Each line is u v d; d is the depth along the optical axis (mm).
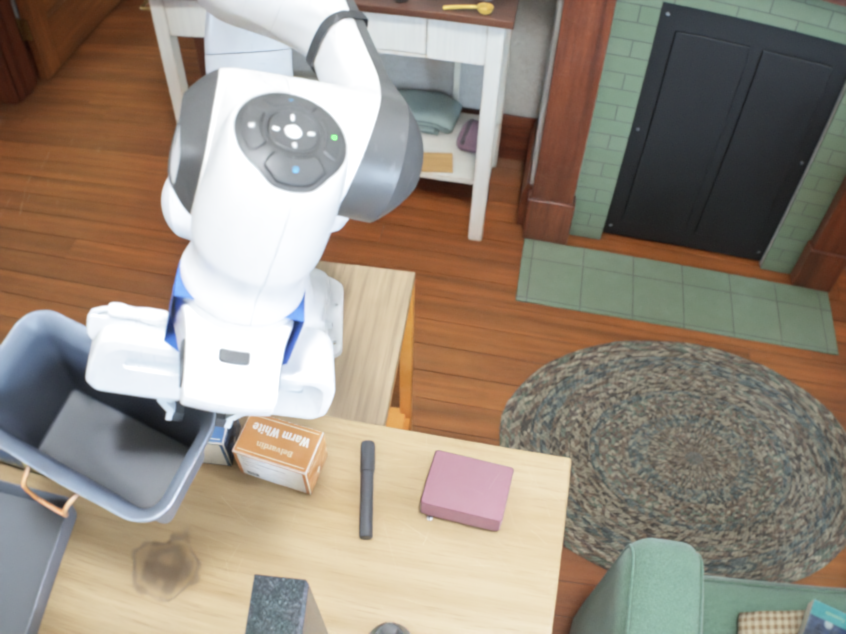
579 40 1698
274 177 407
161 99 2650
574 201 2122
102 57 2842
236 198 413
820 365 1983
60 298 2059
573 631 1310
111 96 2668
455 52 1743
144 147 2477
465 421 1856
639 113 1890
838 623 1050
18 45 2529
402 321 1274
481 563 889
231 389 476
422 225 2267
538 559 894
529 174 2171
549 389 1914
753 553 1636
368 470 945
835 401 1908
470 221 2177
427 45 1742
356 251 2194
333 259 2173
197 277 472
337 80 589
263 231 424
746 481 1755
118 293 2076
